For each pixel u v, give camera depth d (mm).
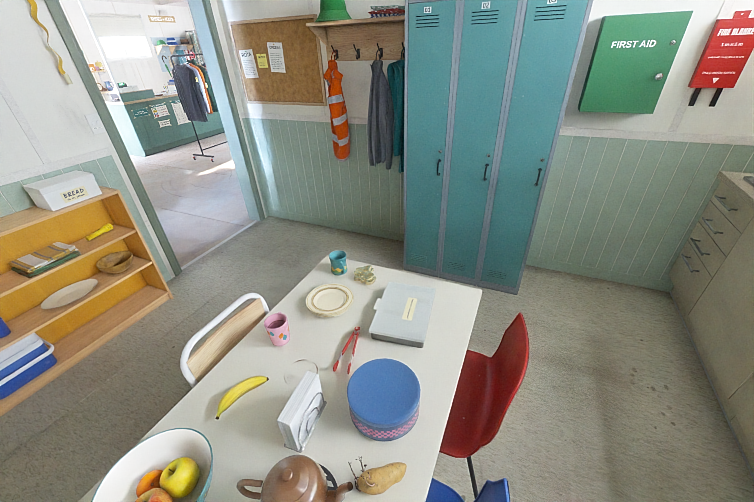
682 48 1723
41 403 1820
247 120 3137
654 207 2139
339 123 2585
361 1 2223
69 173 1948
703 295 1864
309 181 3211
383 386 896
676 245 2200
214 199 4171
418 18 1758
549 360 1921
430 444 844
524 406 1691
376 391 884
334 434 876
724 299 1686
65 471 1517
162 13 7379
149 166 5479
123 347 2141
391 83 2354
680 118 1863
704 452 1475
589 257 2478
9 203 1791
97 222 2182
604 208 2263
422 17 1749
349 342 1123
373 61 2300
